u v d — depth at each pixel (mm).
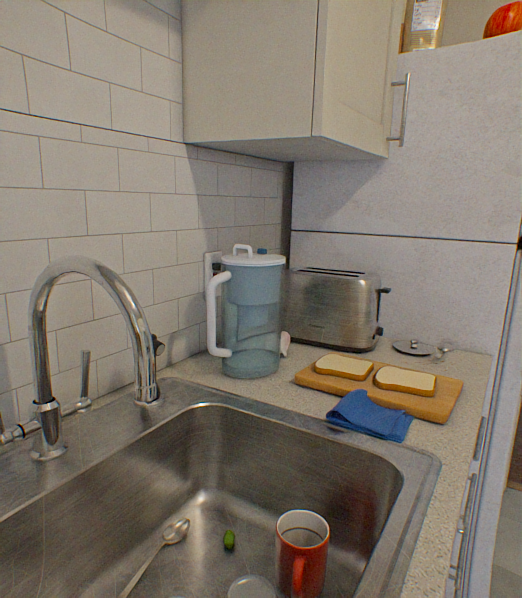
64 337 751
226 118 870
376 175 1209
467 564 1305
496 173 1065
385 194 1206
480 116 1059
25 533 548
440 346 1165
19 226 656
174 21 861
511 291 1108
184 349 1036
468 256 1132
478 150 1075
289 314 1172
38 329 599
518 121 1024
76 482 606
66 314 747
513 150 1039
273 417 772
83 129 724
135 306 498
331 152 1037
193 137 918
